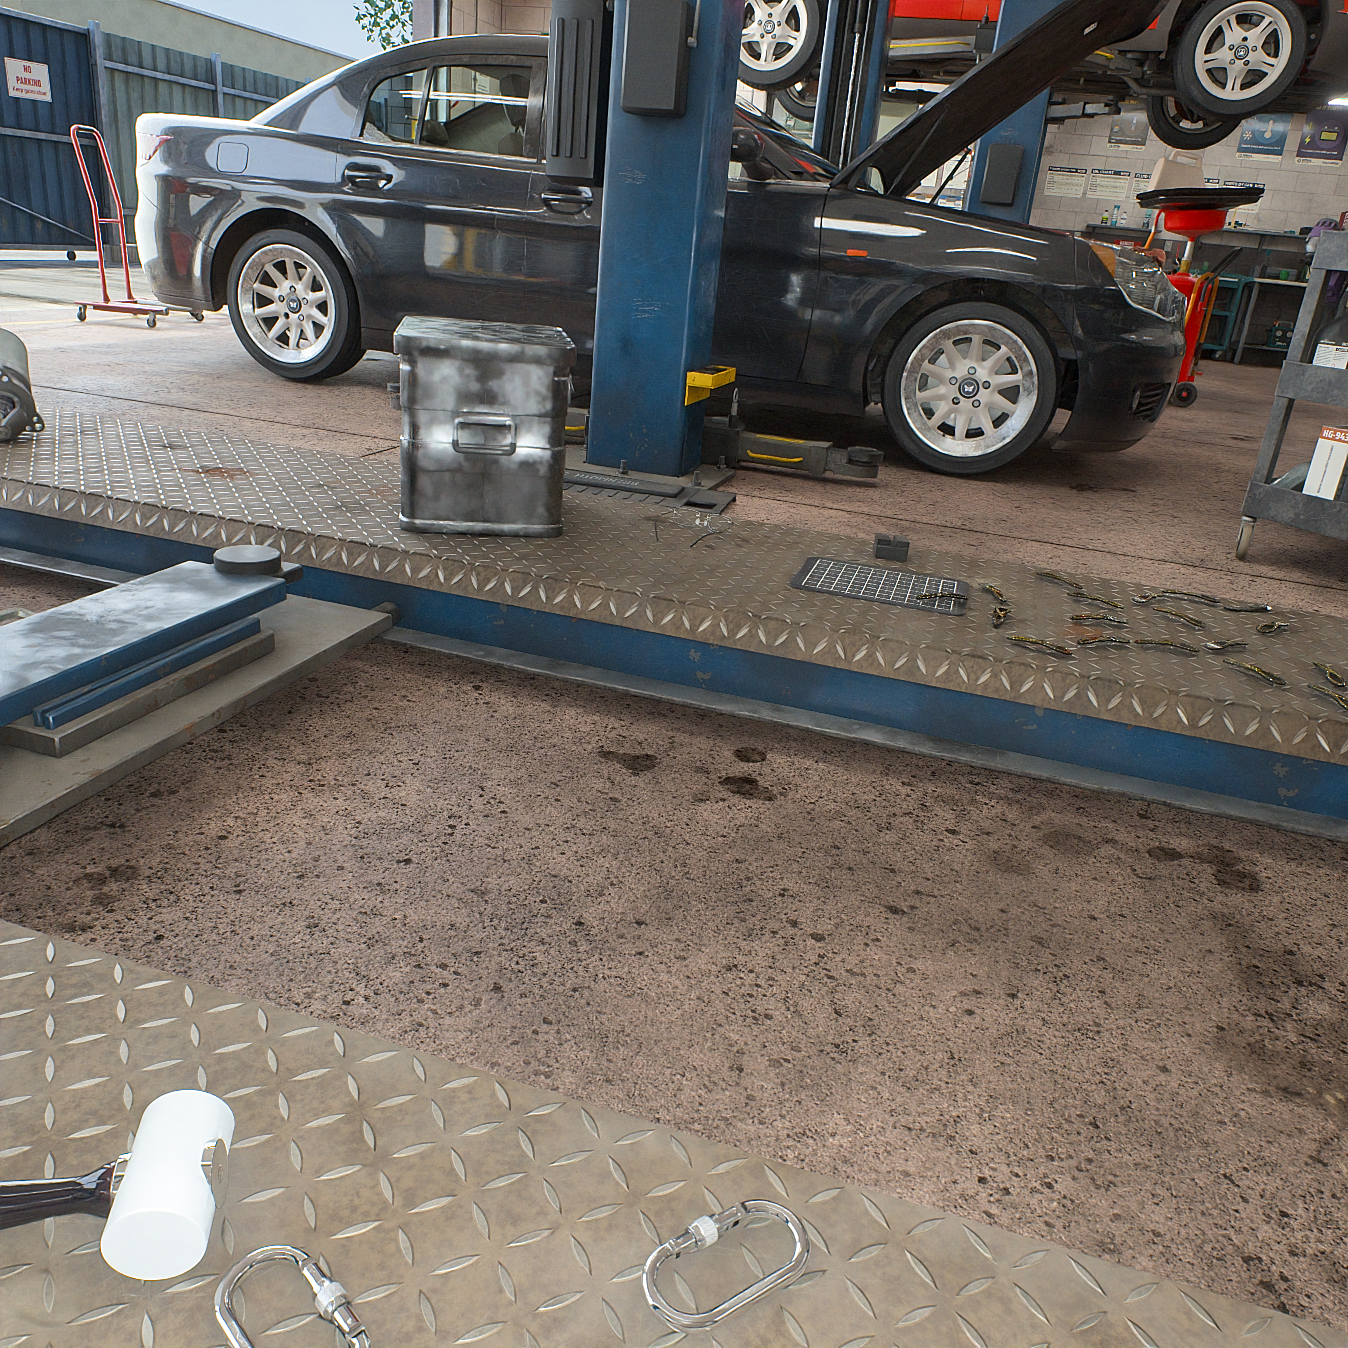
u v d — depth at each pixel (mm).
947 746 1597
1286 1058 1077
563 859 1299
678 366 3212
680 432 3287
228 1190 625
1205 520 3573
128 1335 539
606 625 1747
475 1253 602
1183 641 1766
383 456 3321
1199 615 1916
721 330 3907
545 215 3943
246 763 1447
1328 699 1560
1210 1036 1099
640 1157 676
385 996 1044
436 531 1951
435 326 2019
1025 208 5487
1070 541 3104
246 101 11941
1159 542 3201
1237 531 3457
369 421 3845
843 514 3156
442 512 1944
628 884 1262
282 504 2046
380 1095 704
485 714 1659
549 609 1766
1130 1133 963
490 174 3990
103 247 10536
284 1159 649
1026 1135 951
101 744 1271
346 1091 704
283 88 12459
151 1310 552
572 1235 619
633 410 3299
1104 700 1563
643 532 2095
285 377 4542
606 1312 576
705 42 2890
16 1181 582
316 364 4443
